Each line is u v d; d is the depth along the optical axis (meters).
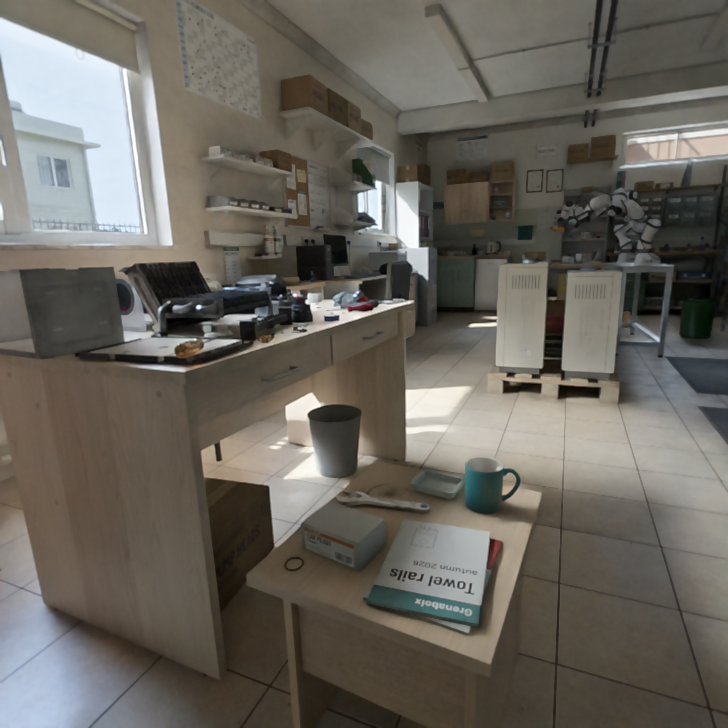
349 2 3.595
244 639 1.203
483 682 0.749
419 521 0.932
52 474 1.178
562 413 2.787
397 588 0.747
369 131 4.956
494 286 7.321
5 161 2.109
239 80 3.438
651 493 1.852
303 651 0.896
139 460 1.024
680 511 1.720
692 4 3.785
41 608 1.334
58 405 1.103
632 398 3.023
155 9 2.736
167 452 0.980
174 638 1.115
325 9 3.686
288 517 1.762
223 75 3.281
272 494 1.938
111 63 2.573
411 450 2.329
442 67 4.909
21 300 1.247
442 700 0.765
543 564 1.454
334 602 0.738
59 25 2.315
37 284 1.018
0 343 1.195
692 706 0.992
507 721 0.972
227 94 3.332
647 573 1.399
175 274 1.419
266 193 3.830
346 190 5.165
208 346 1.044
